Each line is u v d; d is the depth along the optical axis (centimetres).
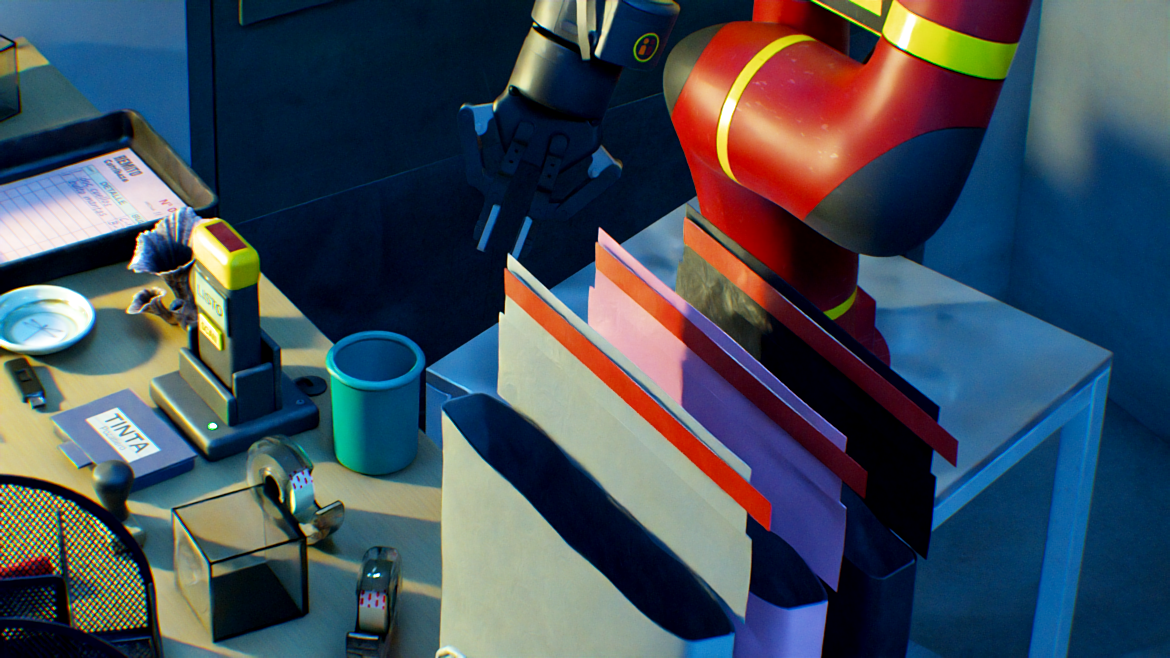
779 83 271.2
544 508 217.9
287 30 346.6
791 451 203.0
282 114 351.9
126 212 300.2
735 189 286.9
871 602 204.9
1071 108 410.5
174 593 256.6
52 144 306.9
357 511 266.0
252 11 342.0
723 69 274.4
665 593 207.3
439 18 357.4
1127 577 391.0
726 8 380.4
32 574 246.9
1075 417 309.7
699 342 208.3
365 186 363.3
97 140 309.4
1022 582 389.7
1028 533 397.5
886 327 309.2
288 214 359.1
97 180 304.5
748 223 289.4
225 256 264.5
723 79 274.0
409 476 270.0
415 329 378.1
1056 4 406.8
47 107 316.2
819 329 208.4
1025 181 423.1
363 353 270.5
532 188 377.3
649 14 239.3
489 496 213.7
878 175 265.0
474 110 247.3
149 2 334.4
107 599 249.6
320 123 355.4
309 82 351.8
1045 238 423.0
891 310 311.6
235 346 268.5
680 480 202.1
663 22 240.5
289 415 272.8
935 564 392.1
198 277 269.5
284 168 355.7
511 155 246.8
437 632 253.8
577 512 214.2
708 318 220.3
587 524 213.4
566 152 247.0
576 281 313.9
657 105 381.8
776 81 271.4
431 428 304.7
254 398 270.7
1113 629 382.9
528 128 245.9
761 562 209.5
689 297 221.5
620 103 378.5
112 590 249.2
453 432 215.7
